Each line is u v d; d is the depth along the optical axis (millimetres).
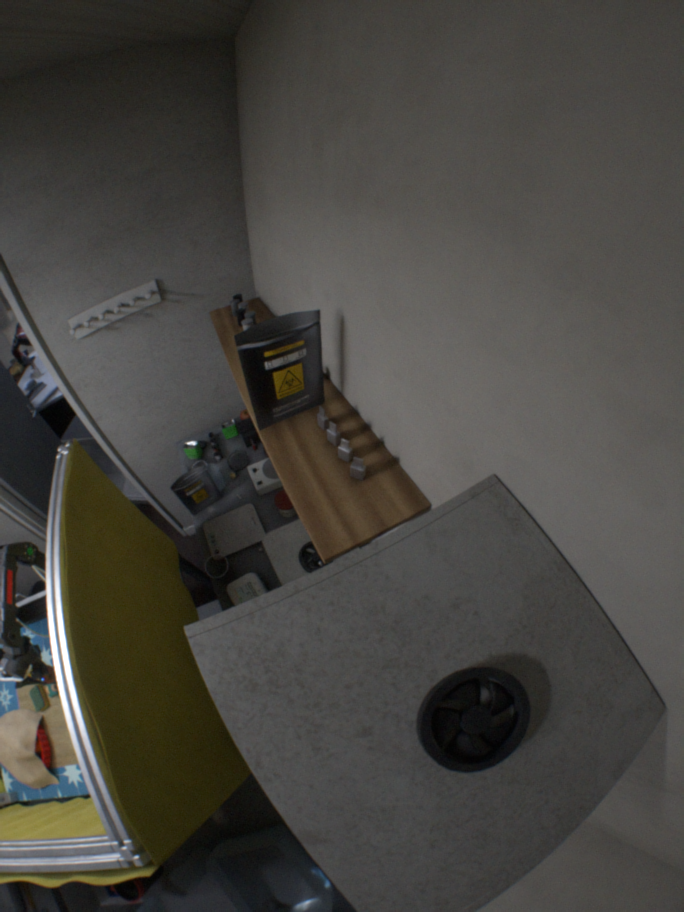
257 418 559
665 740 135
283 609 236
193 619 777
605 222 112
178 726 361
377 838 109
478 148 147
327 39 135
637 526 180
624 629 204
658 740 144
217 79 325
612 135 67
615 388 168
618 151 72
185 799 227
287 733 169
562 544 269
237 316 827
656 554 165
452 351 316
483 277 230
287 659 209
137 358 934
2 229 292
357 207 321
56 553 339
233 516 1083
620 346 150
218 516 1079
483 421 320
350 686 198
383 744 167
